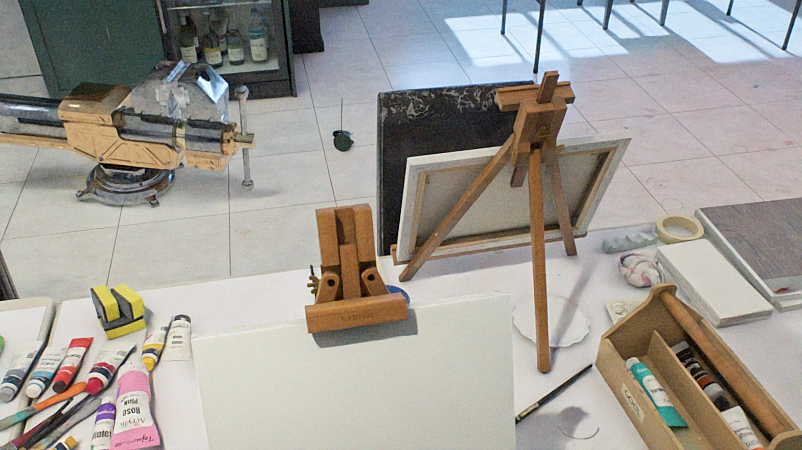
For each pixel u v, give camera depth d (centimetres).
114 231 291.7
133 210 303.6
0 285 174.1
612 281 150.7
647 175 323.1
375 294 92.4
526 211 144.4
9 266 274.0
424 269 154.3
